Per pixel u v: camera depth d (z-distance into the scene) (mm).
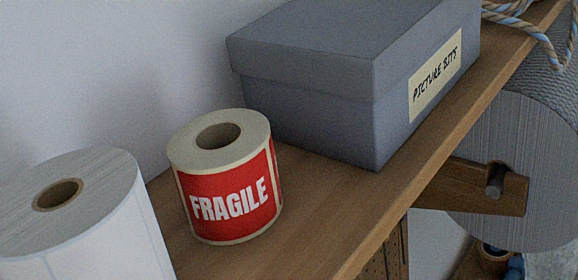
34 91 393
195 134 407
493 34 648
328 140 463
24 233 265
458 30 526
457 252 1408
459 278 1338
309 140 481
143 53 463
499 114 756
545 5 700
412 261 1139
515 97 727
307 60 427
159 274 312
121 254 278
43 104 400
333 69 412
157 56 476
